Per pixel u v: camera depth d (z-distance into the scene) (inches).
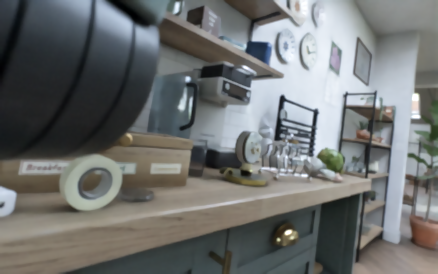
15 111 2.59
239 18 49.21
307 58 70.58
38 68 2.53
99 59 3.13
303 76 70.32
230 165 25.31
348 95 98.94
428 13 98.52
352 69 100.34
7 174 9.61
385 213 111.65
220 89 24.52
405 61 114.20
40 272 7.22
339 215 36.19
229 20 47.20
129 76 3.68
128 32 3.54
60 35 2.62
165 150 14.18
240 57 38.21
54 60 2.63
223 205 12.79
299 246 23.50
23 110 2.64
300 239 23.60
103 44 3.14
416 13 99.67
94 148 4.20
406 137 109.88
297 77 67.84
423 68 157.28
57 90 2.81
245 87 27.65
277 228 20.88
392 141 112.00
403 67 114.45
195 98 23.59
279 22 59.63
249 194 15.55
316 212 25.87
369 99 91.58
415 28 111.08
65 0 2.63
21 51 2.34
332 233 36.55
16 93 2.48
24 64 2.41
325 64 80.76
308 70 72.31
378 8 99.96
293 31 64.66
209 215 12.09
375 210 114.65
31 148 3.23
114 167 9.87
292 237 20.31
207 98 27.18
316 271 34.42
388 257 91.36
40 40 2.46
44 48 2.51
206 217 11.95
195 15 35.62
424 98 361.05
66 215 8.54
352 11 95.81
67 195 8.62
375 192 108.21
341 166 34.17
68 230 7.69
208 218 12.06
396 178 110.47
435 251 104.59
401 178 109.13
